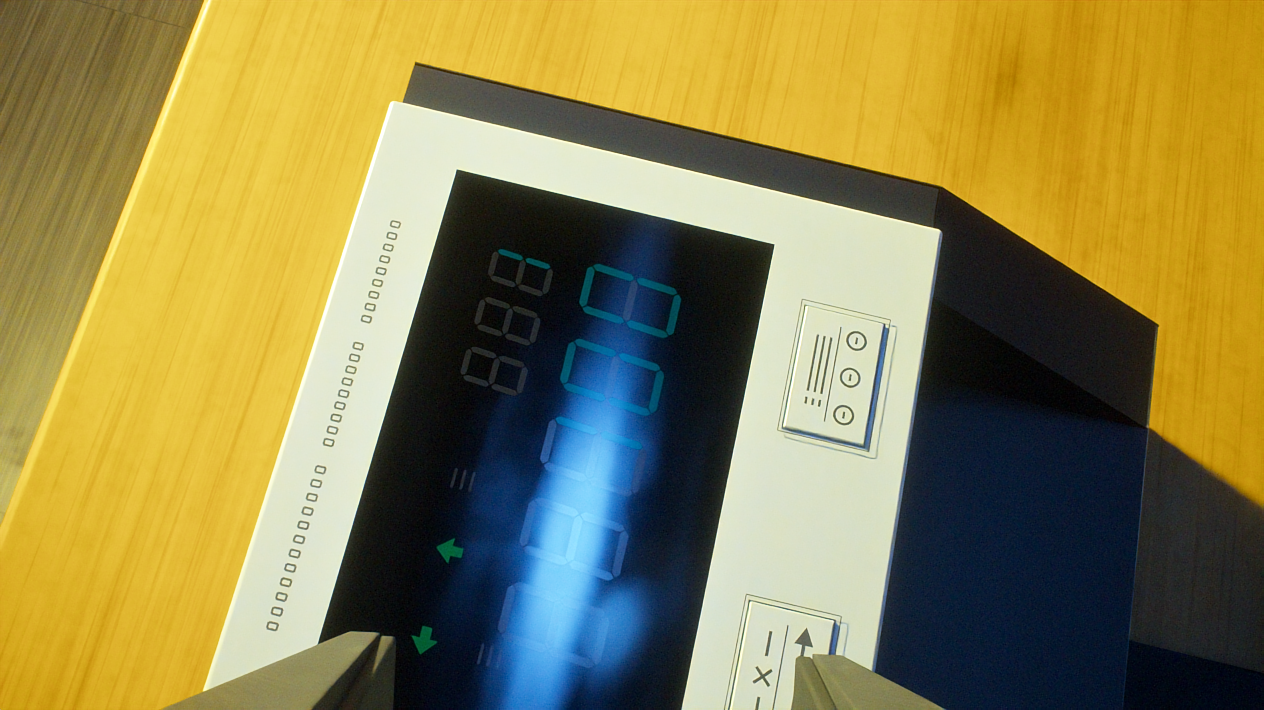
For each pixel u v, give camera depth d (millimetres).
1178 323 345
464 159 250
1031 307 278
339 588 223
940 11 367
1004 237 276
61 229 1290
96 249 1287
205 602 298
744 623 229
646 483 233
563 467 233
